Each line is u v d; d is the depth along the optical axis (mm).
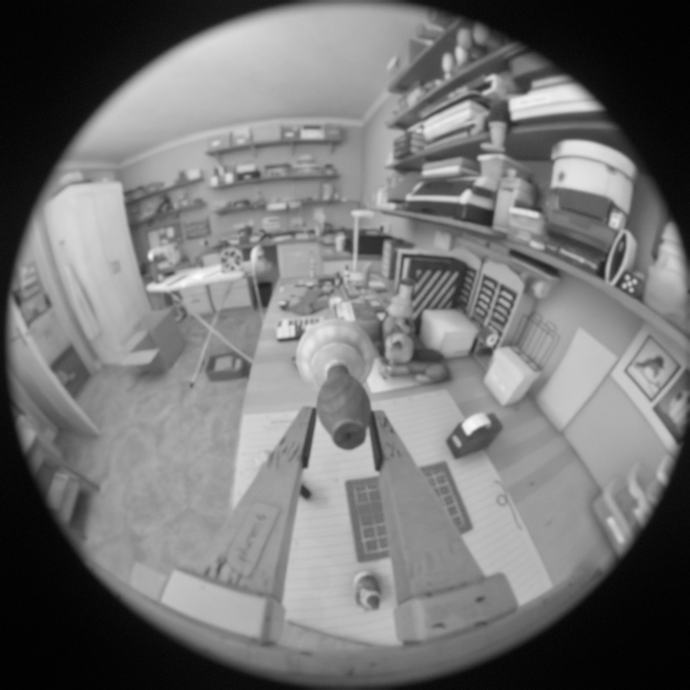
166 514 717
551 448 423
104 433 981
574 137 178
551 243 316
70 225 735
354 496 378
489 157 421
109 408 1179
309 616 179
